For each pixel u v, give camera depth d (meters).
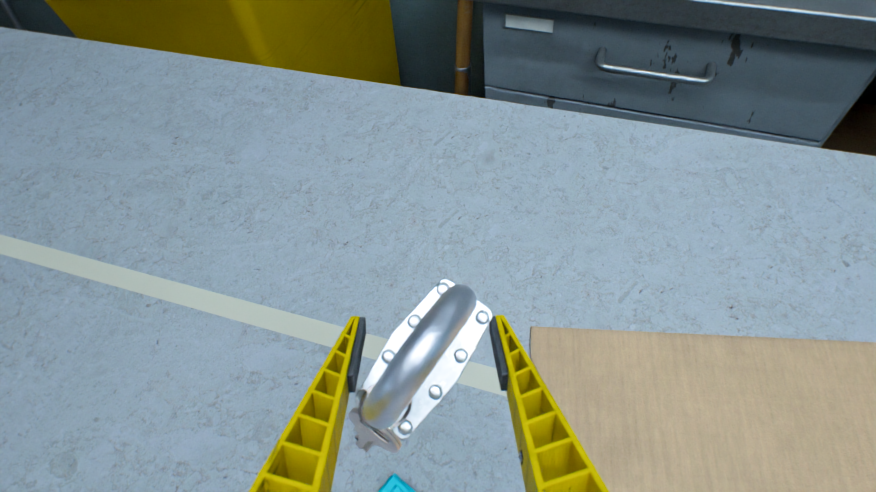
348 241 0.449
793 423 0.336
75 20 0.931
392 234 0.449
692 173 0.453
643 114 0.724
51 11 1.975
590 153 0.476
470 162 0.484
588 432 0.345
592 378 0.363
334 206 0.471
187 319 0.424
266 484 0.116
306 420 0.133
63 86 0.604
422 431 0.359
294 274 0.437
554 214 0.444
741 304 0.386
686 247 0.415
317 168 0.498
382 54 1.267
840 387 0.345
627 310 0.392
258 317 0.418
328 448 0.123
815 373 0.351
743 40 0.591
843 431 0.331
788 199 0.430
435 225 0.450
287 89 0.563
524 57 0.712
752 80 0.627
